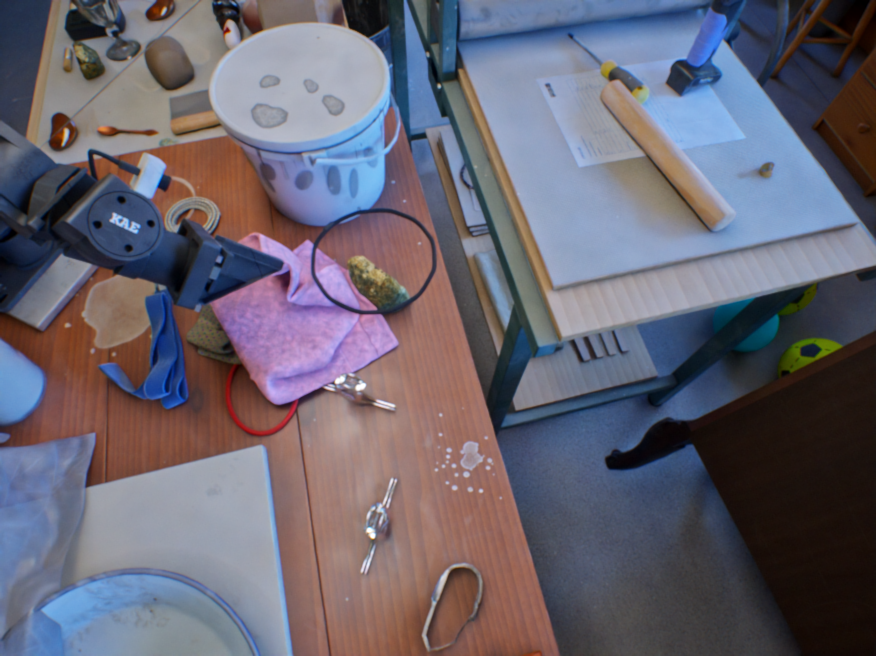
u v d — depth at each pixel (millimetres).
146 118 1005
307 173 668
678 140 831
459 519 599
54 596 497
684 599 1310
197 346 691
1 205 416
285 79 655
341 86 650
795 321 1678
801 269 739
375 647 540
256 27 1075
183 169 829
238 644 497
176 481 595
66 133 959
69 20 1099
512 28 890
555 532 1380
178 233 571
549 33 947
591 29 955
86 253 436
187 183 816
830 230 767
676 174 760
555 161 806
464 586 568
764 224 759
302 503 604
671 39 948
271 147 612
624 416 1526
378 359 687
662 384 1370
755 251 751
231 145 854
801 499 876
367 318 698
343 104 635
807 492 869
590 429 1507
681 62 854
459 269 1745
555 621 1285
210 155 843
